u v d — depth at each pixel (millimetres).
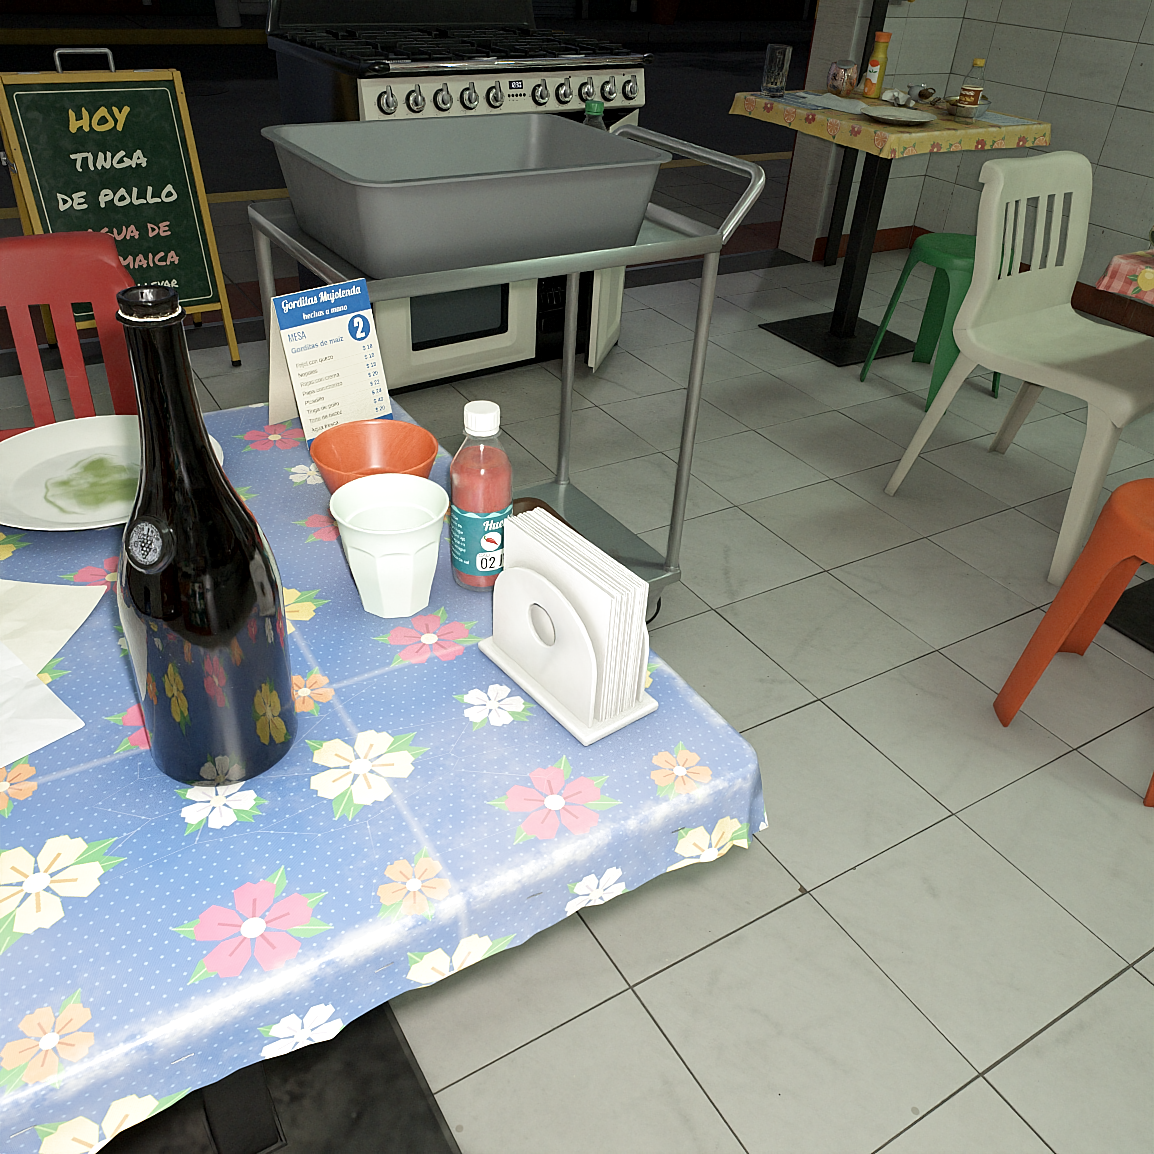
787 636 2044
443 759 653
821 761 1745
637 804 630
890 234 4483
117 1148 1141
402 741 665
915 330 3650
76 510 870
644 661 679
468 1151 1168
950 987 1387
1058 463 2792
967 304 2282
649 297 3785
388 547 726
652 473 2602
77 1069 471
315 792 623
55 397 2769
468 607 795
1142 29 3507
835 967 1402
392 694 703
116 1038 484
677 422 2872
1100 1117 1247
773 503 2506
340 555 846
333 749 655
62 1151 484
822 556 2310
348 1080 1221
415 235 1336
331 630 760
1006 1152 1204
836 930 1454
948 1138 1214
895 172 4306
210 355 3077
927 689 1928
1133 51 3549
